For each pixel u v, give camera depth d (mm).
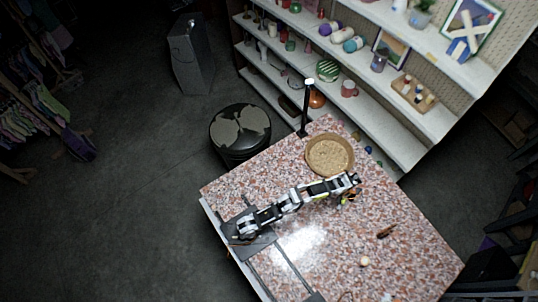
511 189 2068
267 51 2325
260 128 1616
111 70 3041
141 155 2329
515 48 657
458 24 791
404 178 2179
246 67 2740
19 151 2383
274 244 1194
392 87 1145
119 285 1701
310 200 953
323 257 1161
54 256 1770
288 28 1872
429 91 1116
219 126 1627
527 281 892
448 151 2319
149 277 1755
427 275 1082
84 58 3272
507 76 1845
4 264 1654
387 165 1697
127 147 2380
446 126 1045
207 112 2582
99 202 2070
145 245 1888
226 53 3080
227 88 2752
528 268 926
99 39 3528
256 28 1981
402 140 1404
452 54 785
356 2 980
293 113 2264
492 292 1128
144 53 3184
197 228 1976
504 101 2400
